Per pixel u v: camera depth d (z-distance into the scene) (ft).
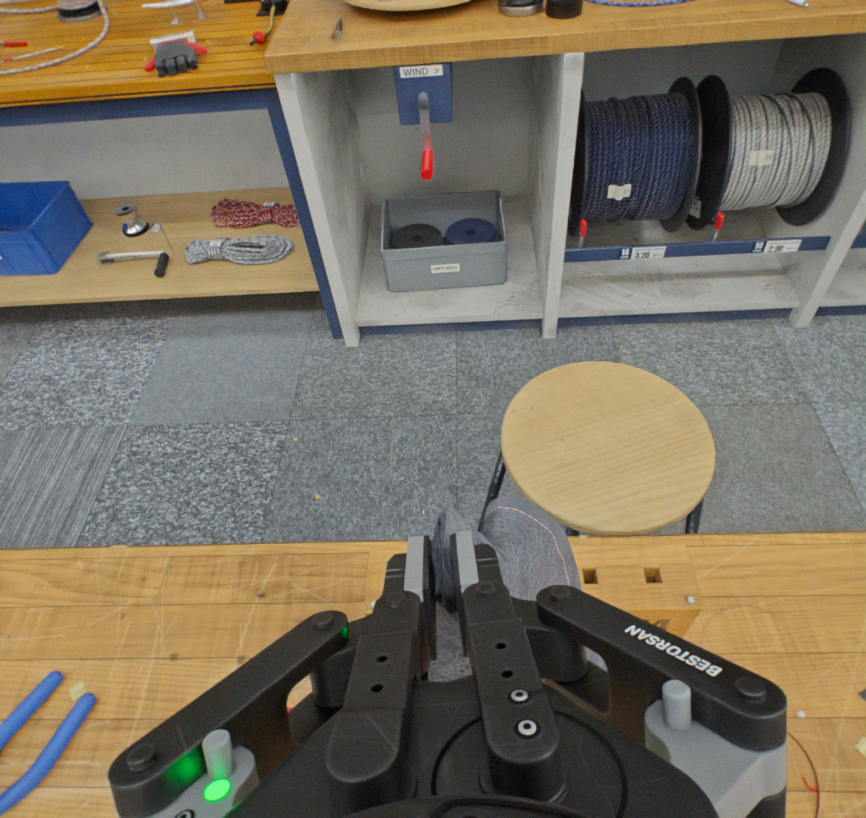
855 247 5.565
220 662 1.623
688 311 6.176
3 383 6.536
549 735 0.320
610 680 0.437
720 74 6.466
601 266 6.621
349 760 0.319
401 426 5.760
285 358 6.462
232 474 5.548
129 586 1.783
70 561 1.850
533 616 0.500
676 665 0.398
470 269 6.372
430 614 0.543
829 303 6.066
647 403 3.153
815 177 5.447
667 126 5.280
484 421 5.726
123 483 5.574
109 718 1.554
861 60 4.983
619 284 6.411
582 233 5.527
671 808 0.302
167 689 1.589
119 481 5.592
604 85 6.571
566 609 0.475
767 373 5.850
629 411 3.128
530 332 6.443
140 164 7.266
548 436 3.064
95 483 5.598
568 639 0.479
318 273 5.917
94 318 7.125
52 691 1.593
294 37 4.335
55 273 6.621
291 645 0.470
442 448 5.562
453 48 4.109
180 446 5.802
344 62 4.187
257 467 5.578
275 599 1.724
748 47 6.260
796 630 1.568
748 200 5.630
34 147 7.120
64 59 4.796
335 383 6.178
